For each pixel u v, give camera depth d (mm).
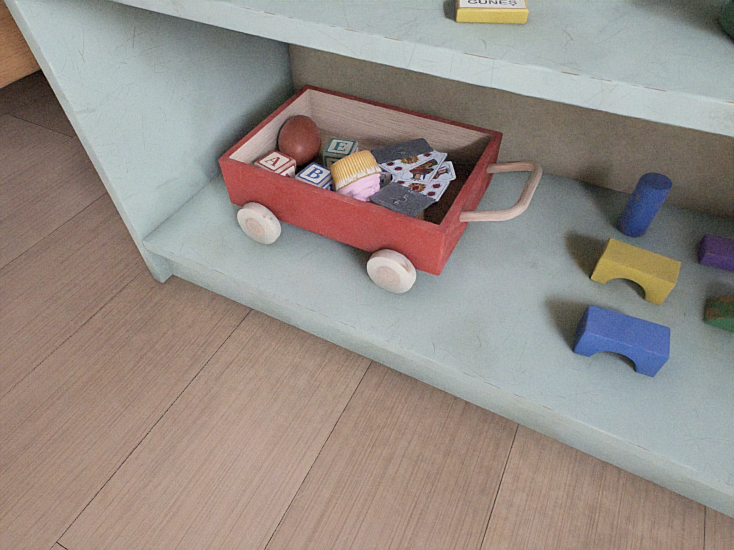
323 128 754
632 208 624
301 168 690
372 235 564
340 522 506
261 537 499
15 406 599
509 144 743
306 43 329
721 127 252
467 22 311
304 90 711
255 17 334
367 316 569
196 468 546
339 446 559
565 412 487
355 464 545
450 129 653
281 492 527
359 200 546
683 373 515
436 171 592
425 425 574
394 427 573
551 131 700
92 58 517
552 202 699
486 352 534
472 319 564
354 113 708
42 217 827
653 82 257
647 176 606
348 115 715
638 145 659
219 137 730
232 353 644
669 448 463
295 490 528
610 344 501
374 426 574
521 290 592
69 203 850
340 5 334
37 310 696
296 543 494
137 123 592
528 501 518
